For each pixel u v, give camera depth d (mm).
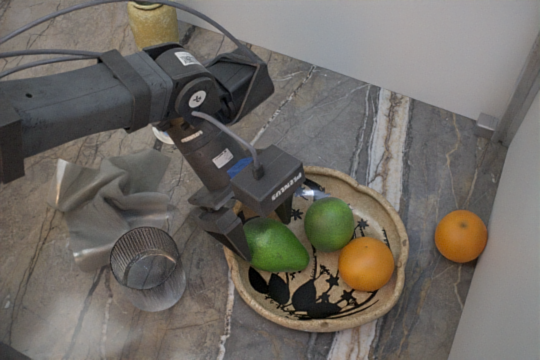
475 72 912
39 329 784
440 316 807
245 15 1025
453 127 984
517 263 579
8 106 478
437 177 930
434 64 935
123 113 576
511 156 892
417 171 936
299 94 1015
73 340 778
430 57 927
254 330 793
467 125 986
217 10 1044
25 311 797
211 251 856
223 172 712
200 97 639
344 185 883
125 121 586
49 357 763
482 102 954
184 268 841
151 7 931
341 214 769
